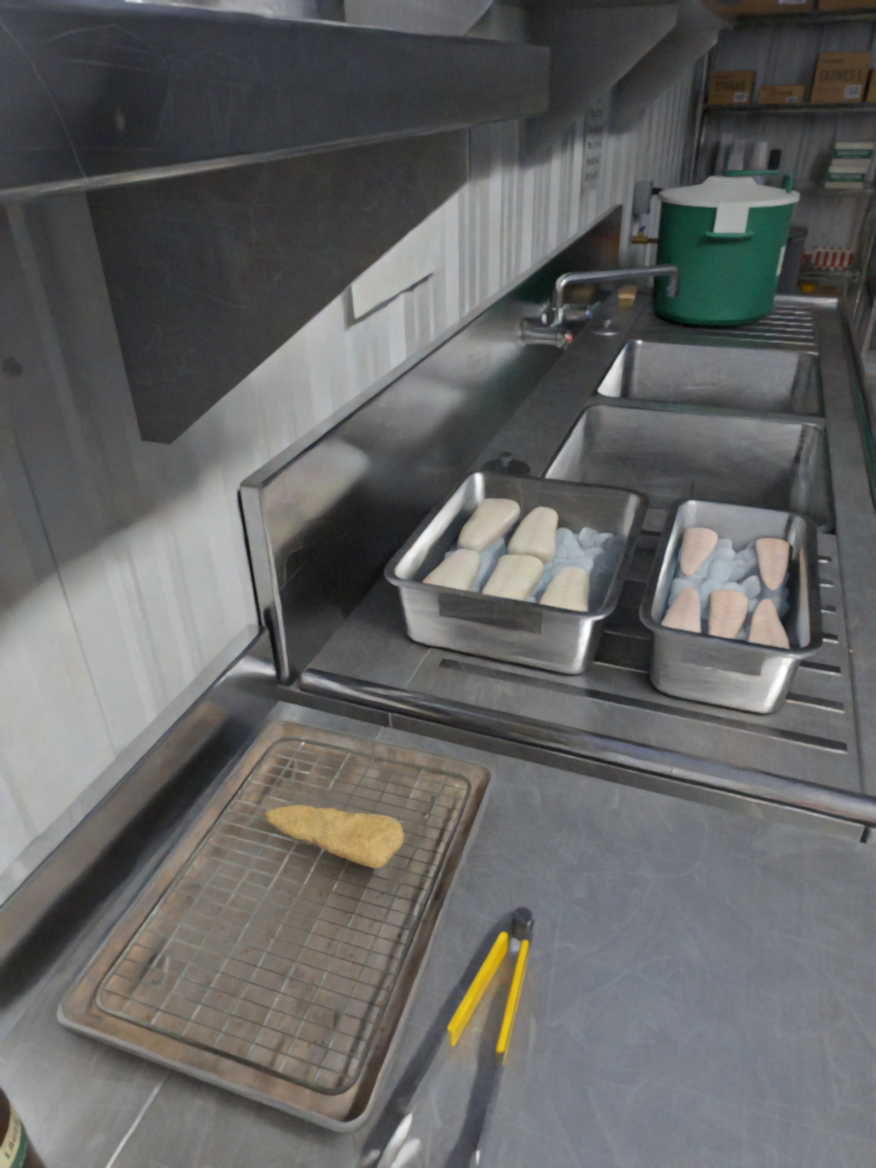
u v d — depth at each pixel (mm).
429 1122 520
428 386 1145
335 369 940
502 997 590
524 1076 543
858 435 1482
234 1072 548
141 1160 506
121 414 645
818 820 730
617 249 2468
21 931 569
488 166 1373
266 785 745
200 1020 579
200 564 780
